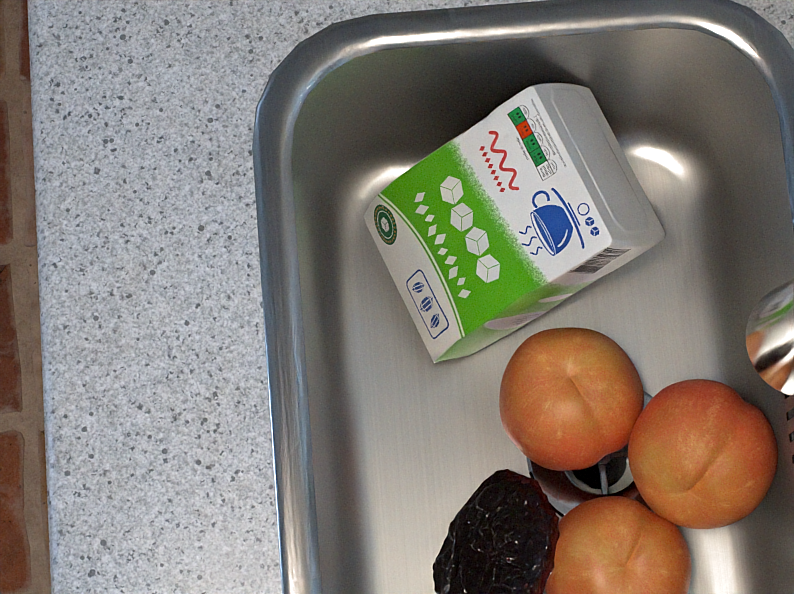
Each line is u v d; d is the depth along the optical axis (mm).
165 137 1046
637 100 1162
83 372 1018
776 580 1118
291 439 1007
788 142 1041
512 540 1101
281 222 1033
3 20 2019
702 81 1116
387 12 1061
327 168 1170
